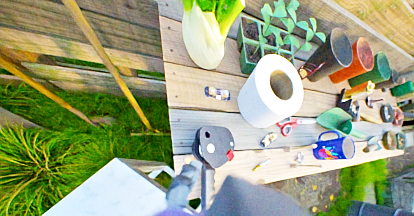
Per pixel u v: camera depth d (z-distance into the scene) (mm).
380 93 750
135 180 331
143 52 537
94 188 298
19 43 451
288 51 376
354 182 1900
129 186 325
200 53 263
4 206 620
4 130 583
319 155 448
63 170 713
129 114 867
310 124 473
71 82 672
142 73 869
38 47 471
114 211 311
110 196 309
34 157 675
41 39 446
